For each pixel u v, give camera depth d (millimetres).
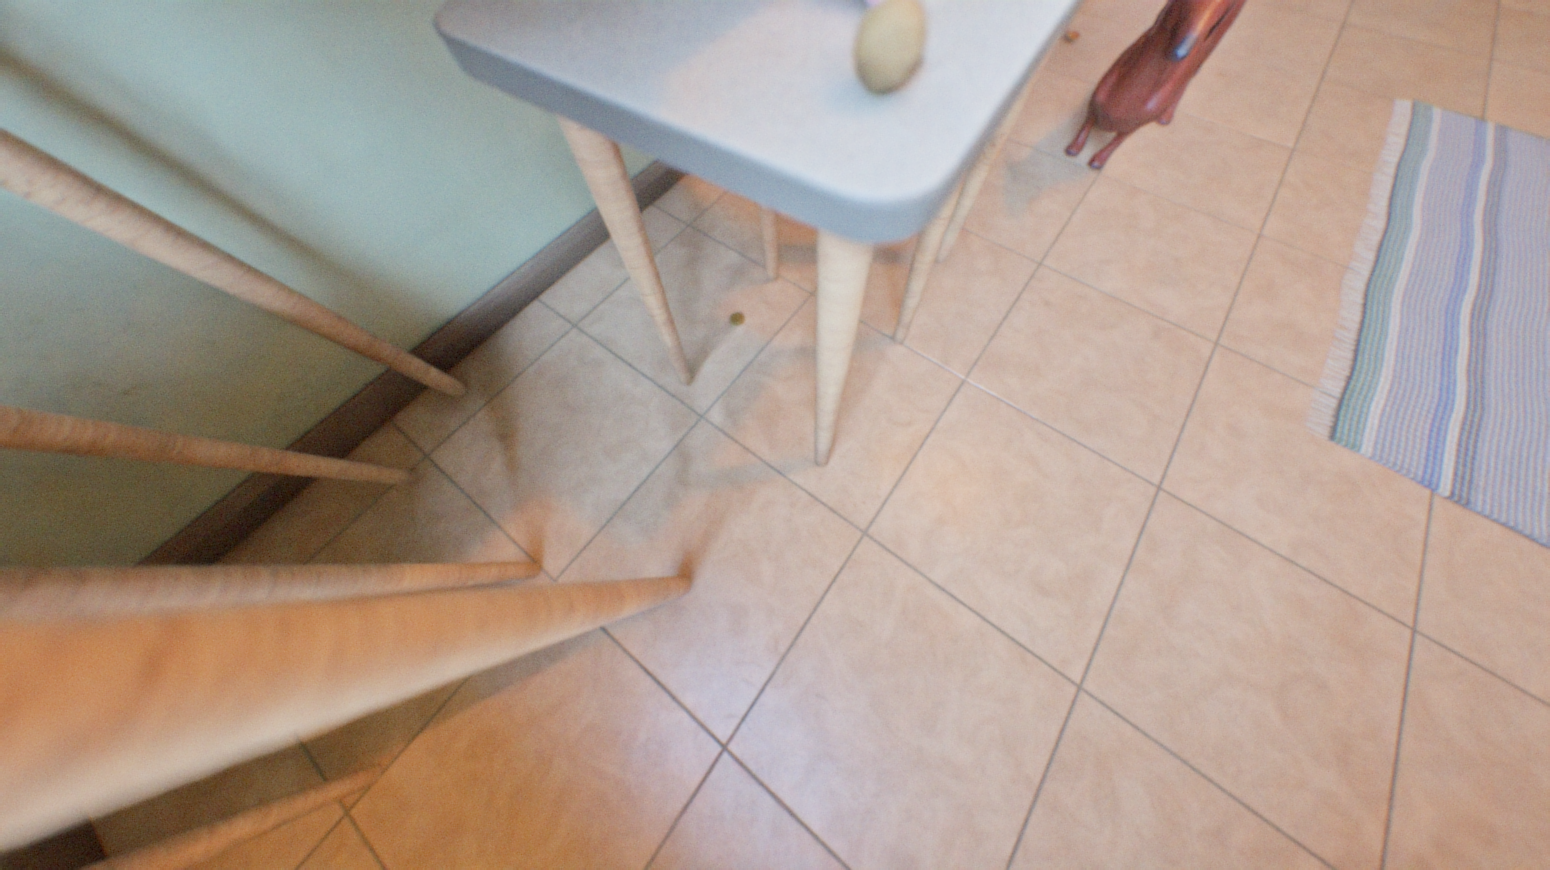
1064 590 496
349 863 412
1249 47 949
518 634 185
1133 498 538
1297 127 830
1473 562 496
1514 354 602
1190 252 705
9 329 334
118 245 353
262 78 364
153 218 321
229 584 249
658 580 399
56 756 69
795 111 164
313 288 471
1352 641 467
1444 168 763
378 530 548
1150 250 709
